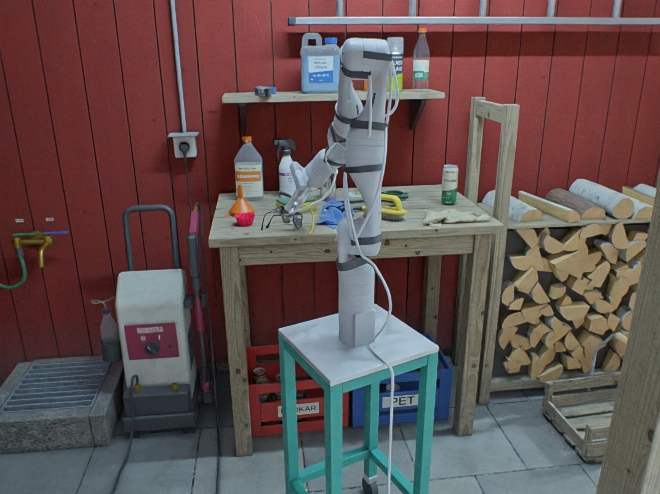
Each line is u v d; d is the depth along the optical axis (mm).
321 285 2547
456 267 2599
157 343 2134
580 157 2489
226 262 1832
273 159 2327
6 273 2355
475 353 2070
